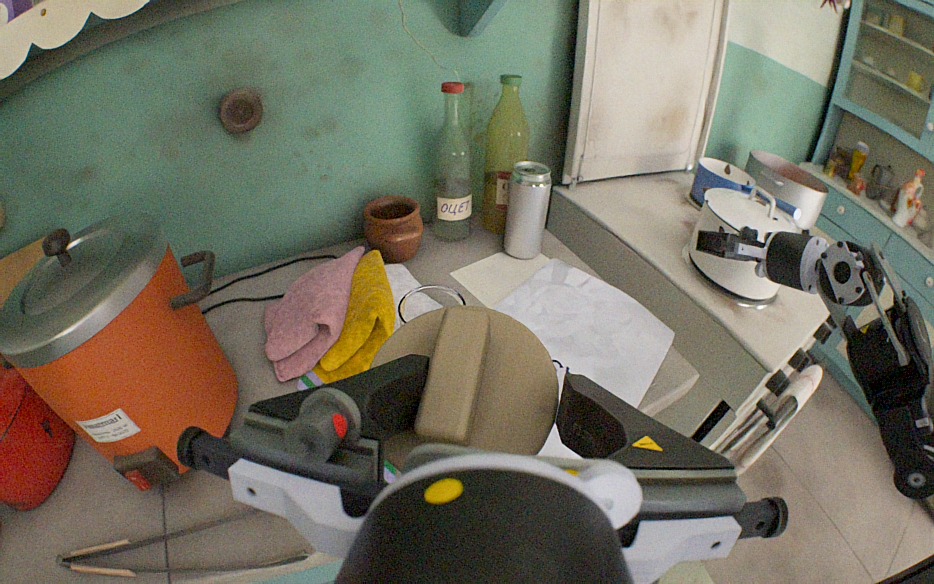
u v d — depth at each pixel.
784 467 1.069
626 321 0.545
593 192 0.792
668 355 0.495
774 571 0.786
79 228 0.435
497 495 0.056
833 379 1.356
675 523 0.077
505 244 0.661
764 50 0.817
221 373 0.377
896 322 0.192
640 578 0.066
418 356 0.171
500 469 0.063
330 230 0.678
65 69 0.289
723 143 1.007
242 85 0.456
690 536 0.072
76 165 0.380
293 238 0.654
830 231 1.241
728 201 0.514
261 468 0.085
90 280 0.226
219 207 0.554
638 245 0.637
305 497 0.078
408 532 0.050
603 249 0.718
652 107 0.747
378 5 0.464
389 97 0.570
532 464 0.066
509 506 0.053
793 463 1.073
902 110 0.861
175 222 0.528
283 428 0.095
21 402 0.252
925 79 0.662
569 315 0.554
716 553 0.072
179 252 0.561
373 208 0.632
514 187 0.578
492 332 0.196
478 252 0.674
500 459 0.067
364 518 0.072
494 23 0.550
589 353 0.499
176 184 0.494
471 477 0.061
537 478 0.062
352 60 0.506
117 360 0.232
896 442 0.182
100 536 0.262
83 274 0.228
